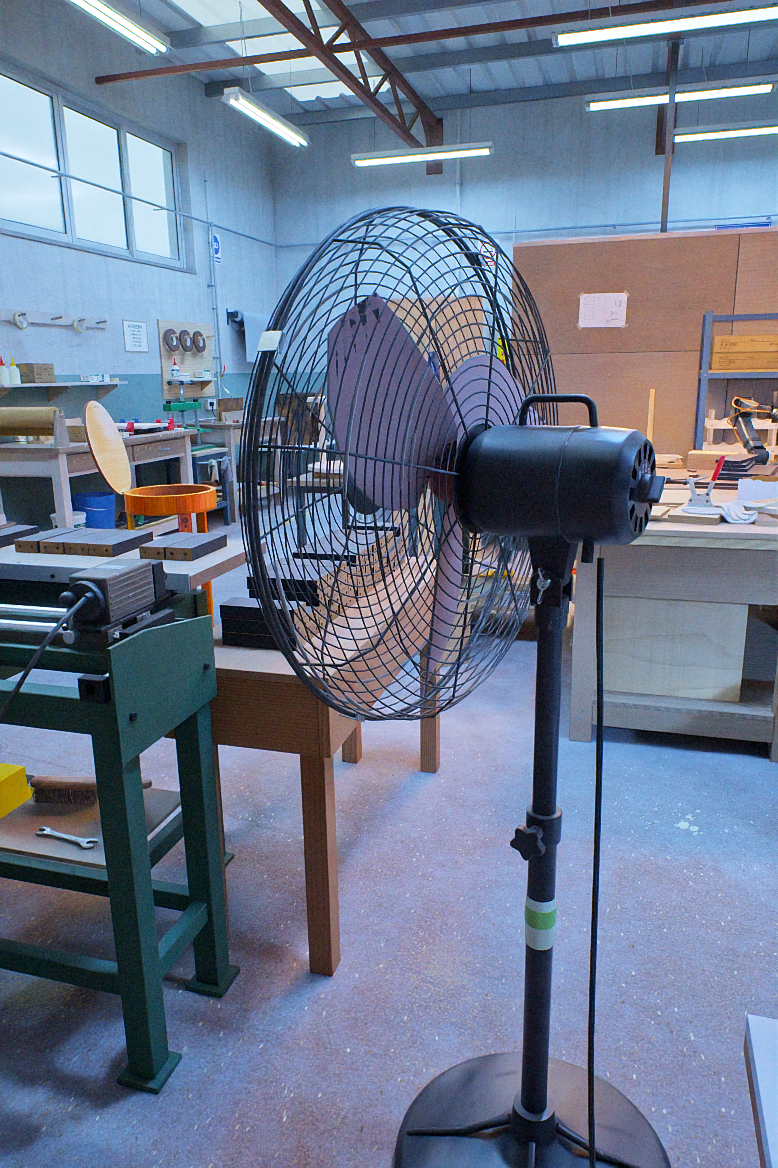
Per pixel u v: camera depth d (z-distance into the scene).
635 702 2.619
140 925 1.339
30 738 2.788
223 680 1.536
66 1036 1.522
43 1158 1.284
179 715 1.402
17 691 1.264
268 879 1.986
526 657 3.496
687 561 2.461
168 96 6.556
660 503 2.776
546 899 1.118
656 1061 1.445
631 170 7.467
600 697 0.992
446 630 1.153
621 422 5.557
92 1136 1.320
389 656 1.846
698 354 5.321
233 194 7.662
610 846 2.099
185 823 1.546
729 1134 1.305
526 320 5.572
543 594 1.003
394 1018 1.551
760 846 2.088
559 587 1.000
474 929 1.795
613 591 2.545
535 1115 1.205
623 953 1.714
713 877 1.964
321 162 8.231
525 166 7.709
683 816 2.234
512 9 5.731
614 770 2.497
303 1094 1.391
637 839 2.128
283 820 2.248
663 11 4.416
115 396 6.117
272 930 1.803
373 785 2.431
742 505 2.602
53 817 1.870
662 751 2.616
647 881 1.953
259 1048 1.487
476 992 1.613
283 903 1.895
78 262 5.635
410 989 1.624
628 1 5.687
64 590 1.956
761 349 4.917
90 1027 1.542
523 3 5.699
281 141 8.293
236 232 7.580
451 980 1.646
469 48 6.409
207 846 1.546
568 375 5.581
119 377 6.150
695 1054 1.458
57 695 1.274
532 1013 1.167
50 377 5.187
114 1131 1.328
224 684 1.537
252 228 8.067
